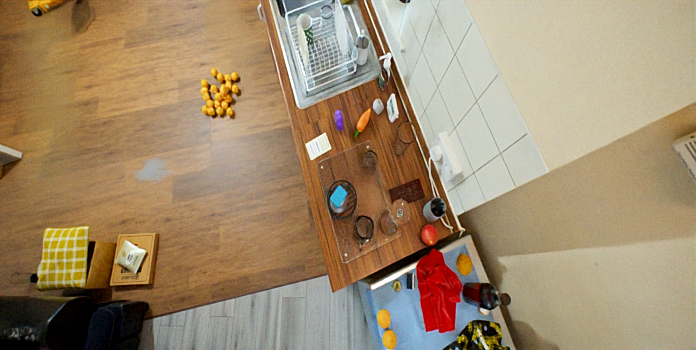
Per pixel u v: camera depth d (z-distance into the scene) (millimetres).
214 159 2176
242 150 2195
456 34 789
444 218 1133
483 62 712
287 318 1874
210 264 1968
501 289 1163
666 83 378
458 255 1161
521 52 593
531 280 967
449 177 986
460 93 842
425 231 1060
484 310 1087
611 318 708
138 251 1916
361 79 1304
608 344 735
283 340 1839
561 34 501
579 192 705
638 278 619
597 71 458
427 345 1074
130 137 2228
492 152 767
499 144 731
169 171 2151
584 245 730
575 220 737
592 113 483
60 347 1387
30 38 2486
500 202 1024
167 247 2000
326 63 1336
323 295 1911
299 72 1323
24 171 2156
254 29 2502
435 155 1001
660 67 380
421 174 1183
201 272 1954
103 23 2526
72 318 1449
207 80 2364
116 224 2045
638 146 555
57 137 2231
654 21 374
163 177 2139
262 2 1430
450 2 779
